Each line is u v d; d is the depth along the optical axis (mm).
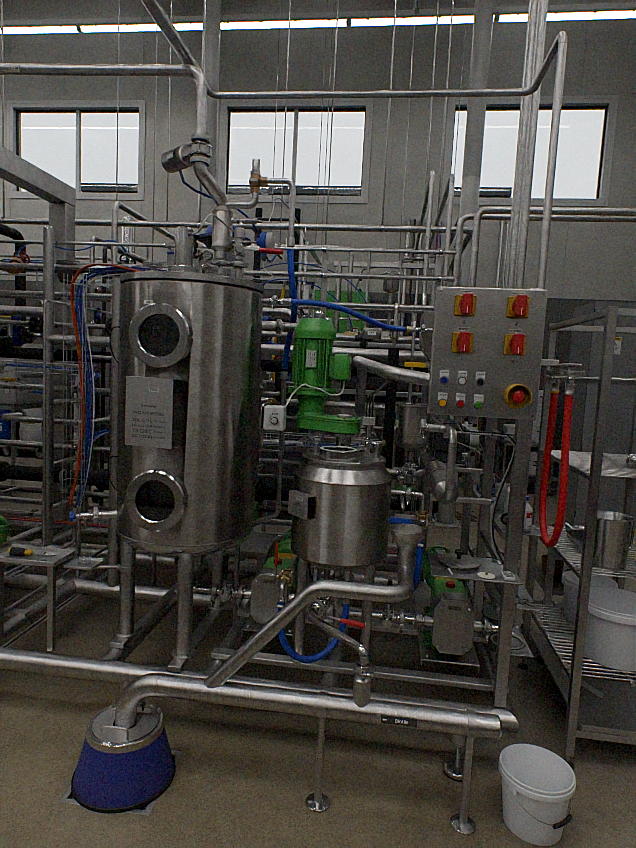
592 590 2352
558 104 1989
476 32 4892
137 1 7472
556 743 2228
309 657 2089
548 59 2139
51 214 3676
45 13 7644
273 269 7553
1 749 2041
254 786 1920
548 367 2644
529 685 2634
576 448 5270
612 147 6877
